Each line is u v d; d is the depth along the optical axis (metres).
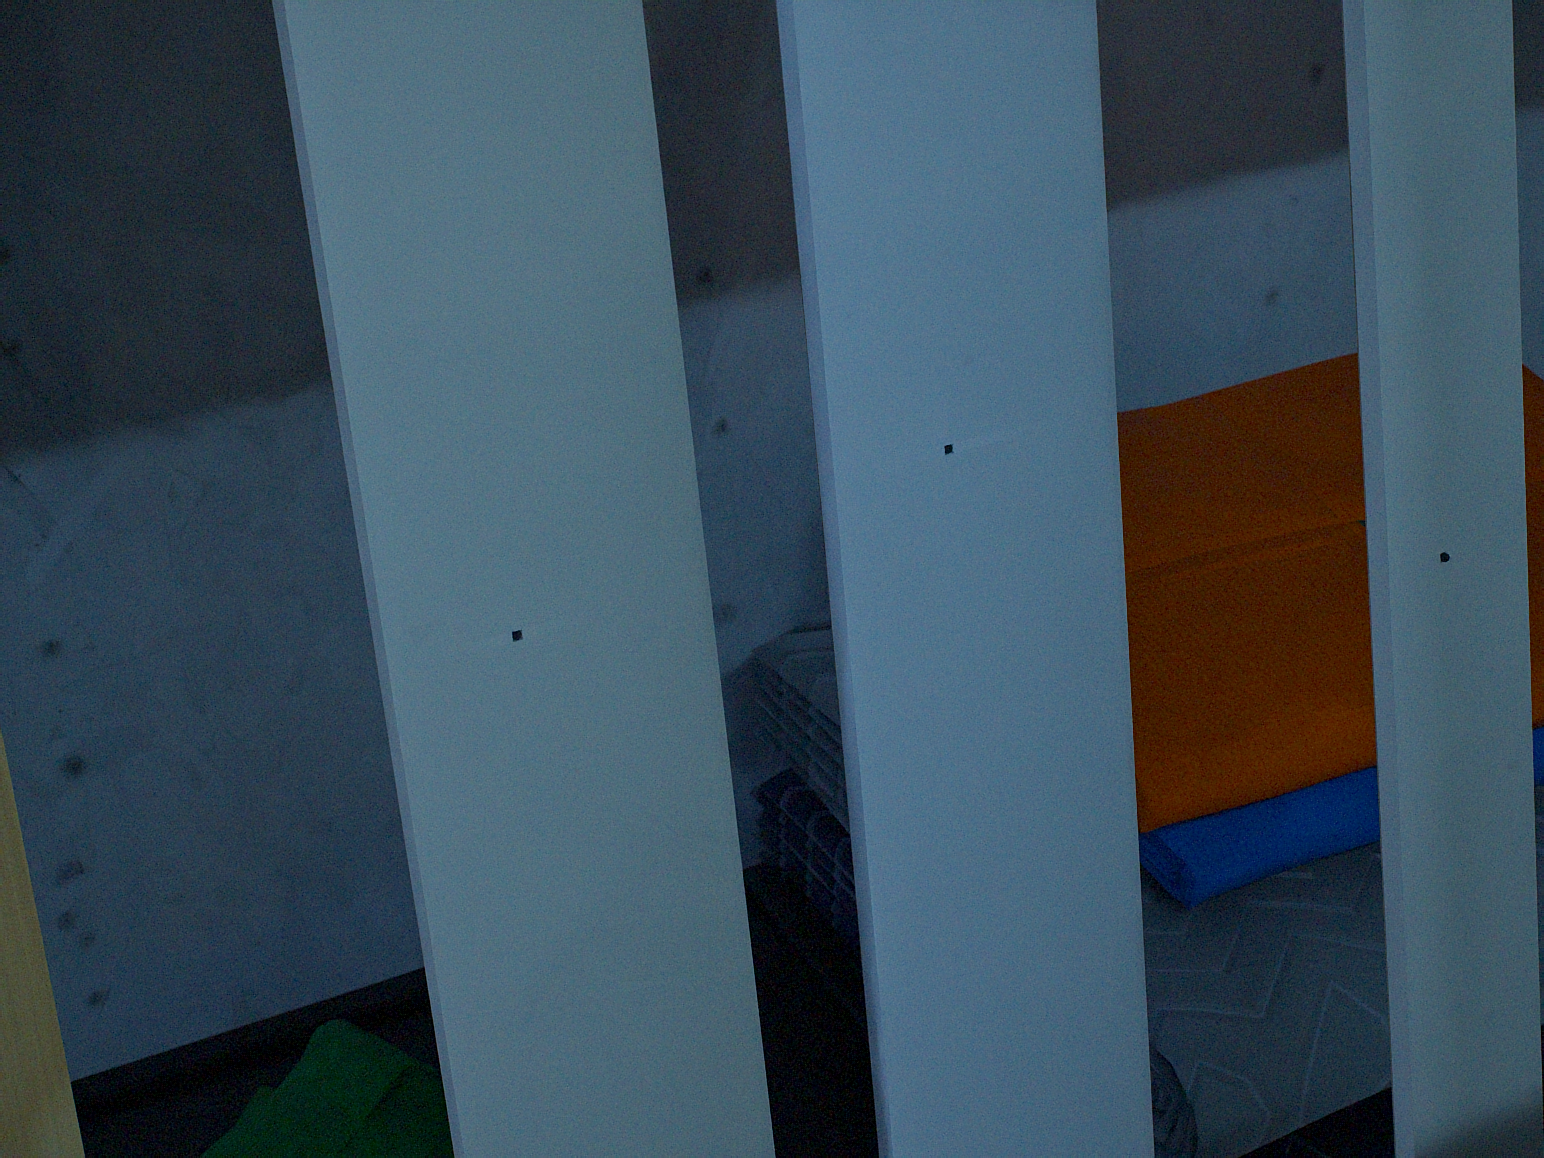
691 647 0.956
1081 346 0.995
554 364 0.906
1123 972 1.082
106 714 1.788
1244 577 1.707
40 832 1.808
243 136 1.646
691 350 1.845
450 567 0.910
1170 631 1.671
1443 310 1.037
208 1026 1.936
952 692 1.010
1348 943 1.602
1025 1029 1.066
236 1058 1.789
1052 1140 1.087
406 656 0.911
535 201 0.889
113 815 1.825
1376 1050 1.592
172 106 1.619
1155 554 1.728
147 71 1.603
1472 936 1.117
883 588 0.986
